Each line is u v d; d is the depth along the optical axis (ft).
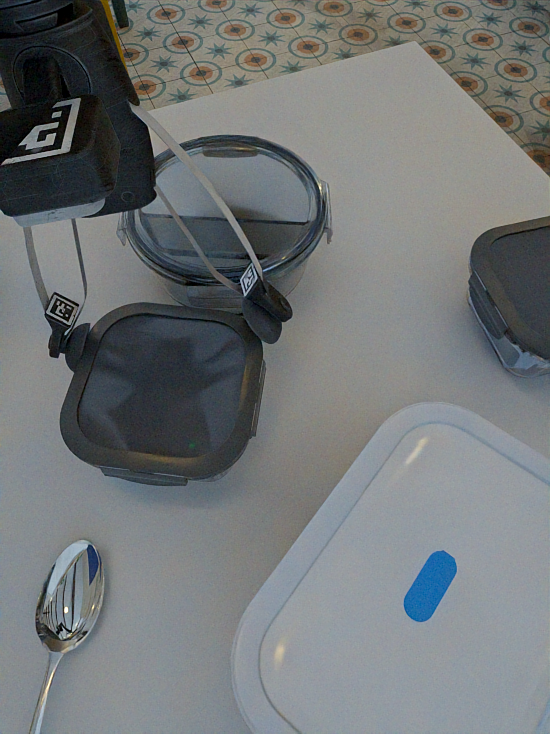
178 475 1.145
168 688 1.137
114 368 1.272
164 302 1.632
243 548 1.278
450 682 0.932
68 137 0.731
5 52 0.819
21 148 0.733
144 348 1.300
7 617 1.203
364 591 1.004
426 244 1.748
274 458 1.388
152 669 1.154
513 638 0.966
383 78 2.186
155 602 1.219
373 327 1.589
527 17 6.627
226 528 1.301
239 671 0.934
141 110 0.951
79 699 1.127
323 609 0.989
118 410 1.219
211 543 1.283
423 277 1.681
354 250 1.735
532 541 1.050
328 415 1.449
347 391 1.484
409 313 1.614
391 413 1.452
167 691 1.134
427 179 1.897
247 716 0.903
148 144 0.981
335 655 0.952
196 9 6.697
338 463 1.382
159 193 1.058
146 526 1.303
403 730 0.898
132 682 1.142
